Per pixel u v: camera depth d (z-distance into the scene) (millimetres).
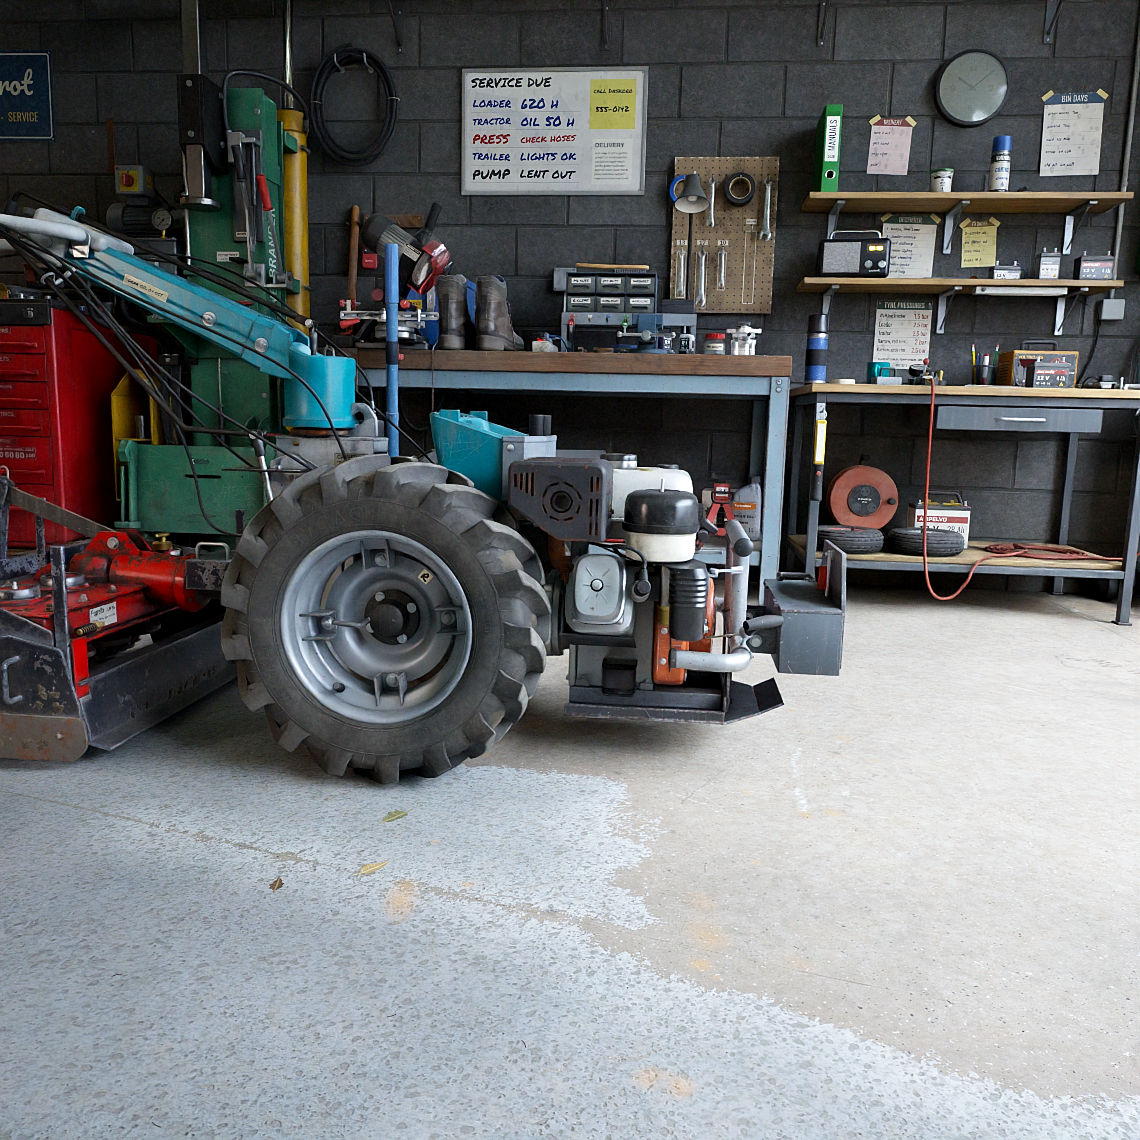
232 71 3334
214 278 1909
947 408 3177
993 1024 1039
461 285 3208
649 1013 1044
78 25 3919
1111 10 3499
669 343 3348
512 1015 1034
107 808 1543
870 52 3609
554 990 1081
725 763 1817
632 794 1655
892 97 3624
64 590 1670
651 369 3137
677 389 3149
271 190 3492
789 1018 1041
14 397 3444
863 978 1120
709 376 3131
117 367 3794
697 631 1606
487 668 1579
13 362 3424
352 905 1257
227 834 1459
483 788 1665
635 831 1506
